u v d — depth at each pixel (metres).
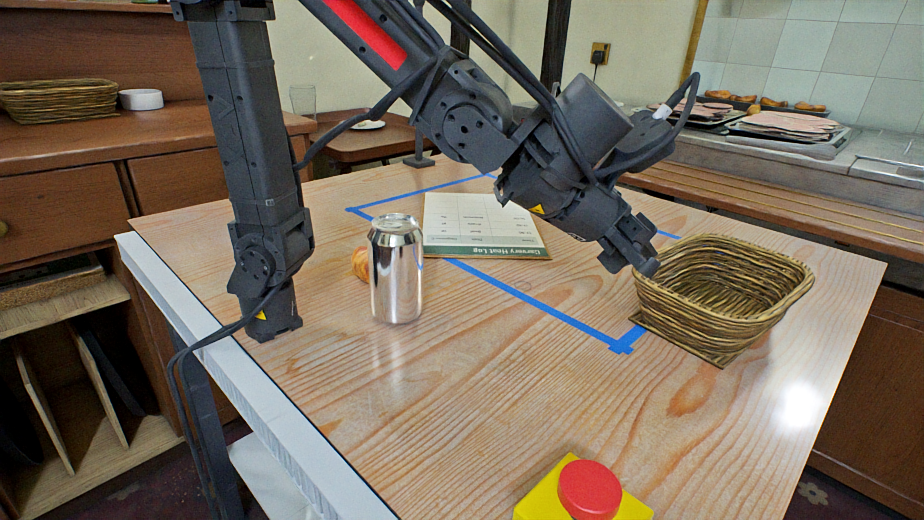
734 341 0.523
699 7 1.660
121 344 1.525
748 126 1.302
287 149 0.483
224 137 0.441
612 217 0.441
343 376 0.497
